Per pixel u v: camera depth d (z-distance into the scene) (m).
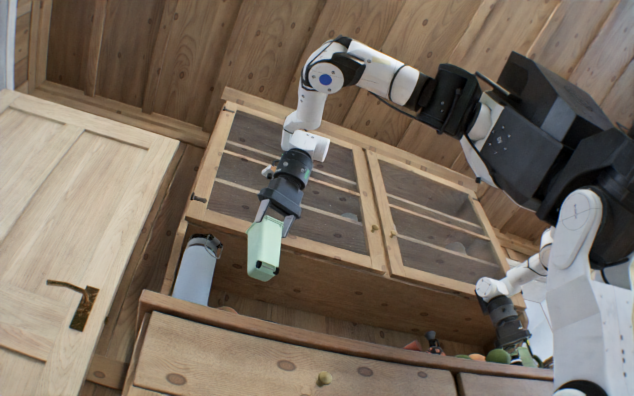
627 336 0.546
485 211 2.464
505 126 0.812
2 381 0.769
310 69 0.854
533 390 0.930
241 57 1.835
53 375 0.836
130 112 1.963
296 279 1.366
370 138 2.011
